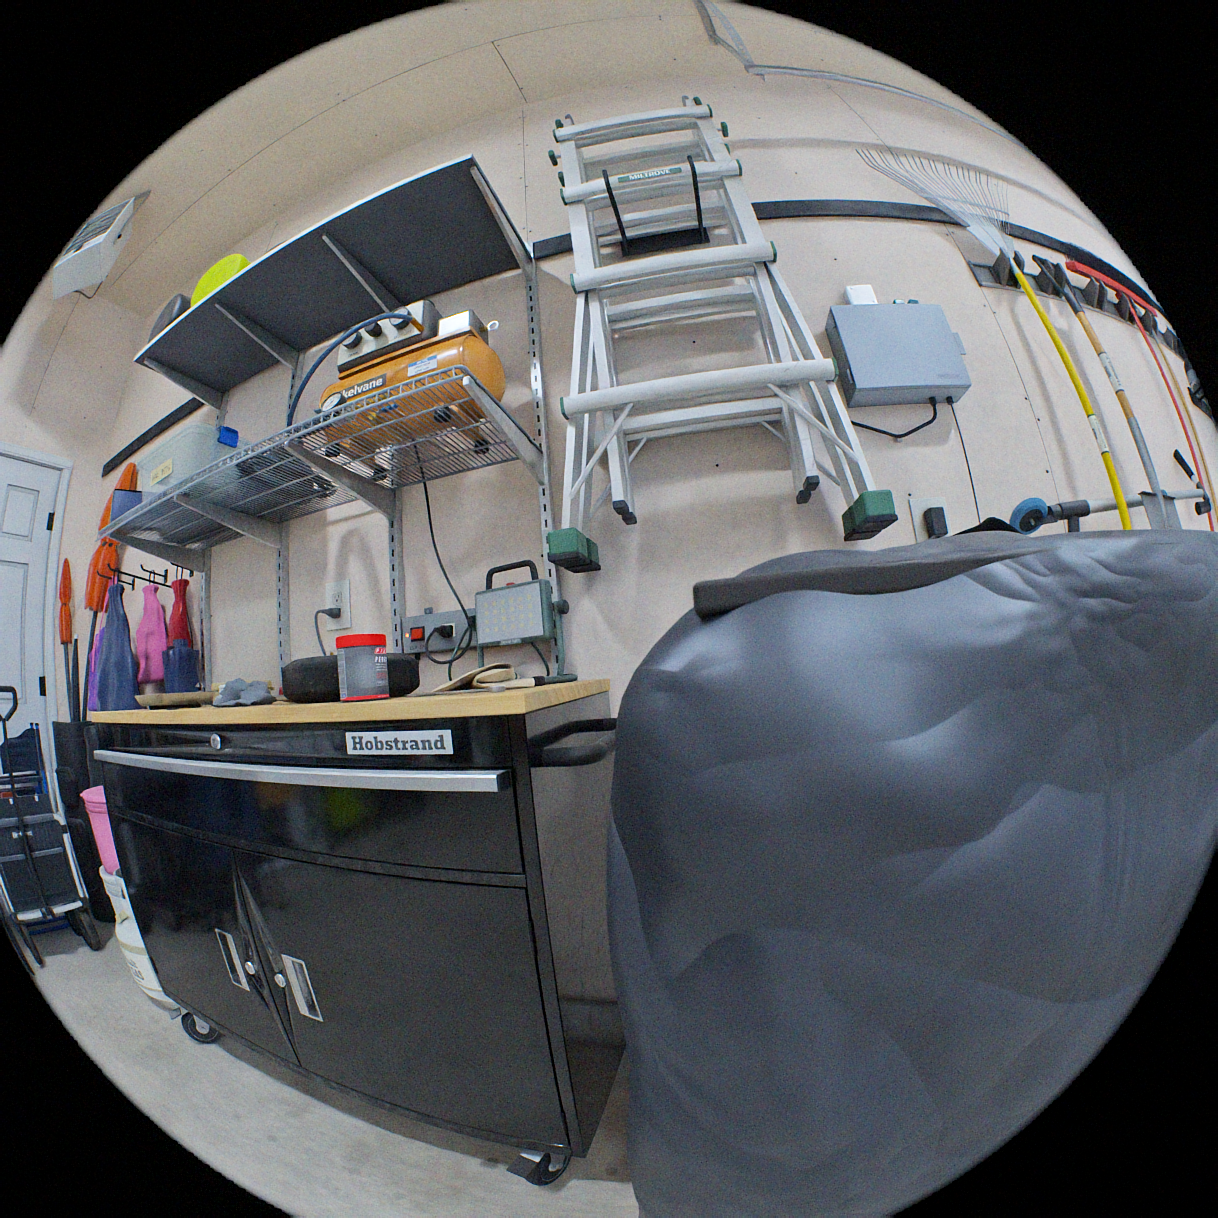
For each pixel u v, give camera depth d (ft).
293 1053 2.239
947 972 0.472
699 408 3.230
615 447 3.033
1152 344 2.253
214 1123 1.638
